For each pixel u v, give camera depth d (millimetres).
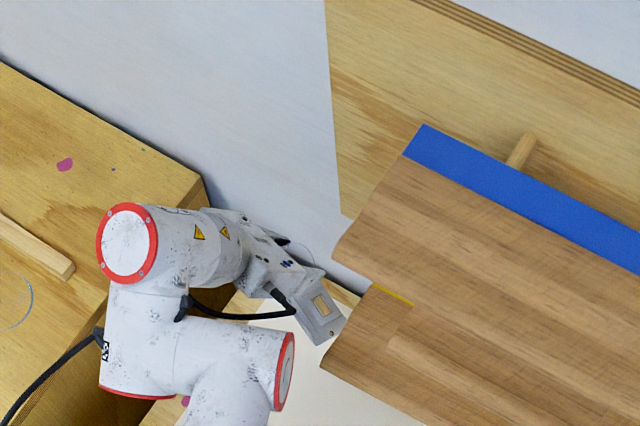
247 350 941
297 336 1374
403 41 866
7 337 1261
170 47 1165
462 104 891
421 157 836
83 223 1345
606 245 791
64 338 1260
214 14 1047
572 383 735
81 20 1246
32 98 1455
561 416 860
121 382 946
